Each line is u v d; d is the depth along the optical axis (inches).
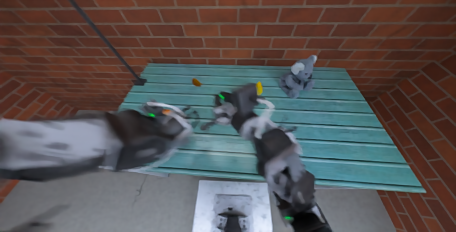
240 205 28.16
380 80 39.03
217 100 11.93
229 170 20.63
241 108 8.12
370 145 22.23
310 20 26.53
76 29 30.96
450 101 29.99
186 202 44.22
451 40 28.26
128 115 8.33
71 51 36.46
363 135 23.26
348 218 40.80
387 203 41.34
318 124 24.70
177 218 41.92
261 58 34.87
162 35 31.01
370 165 20.49
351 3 23.81
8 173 5.15
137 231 40.42
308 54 33.07
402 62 33.48
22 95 49.22
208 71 34.11
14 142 4.15
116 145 6.30
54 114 58.19
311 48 31.65
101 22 29.25
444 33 27.16
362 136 23.16
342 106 26.85
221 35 30.20
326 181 19.43
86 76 45.07
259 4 24.73
